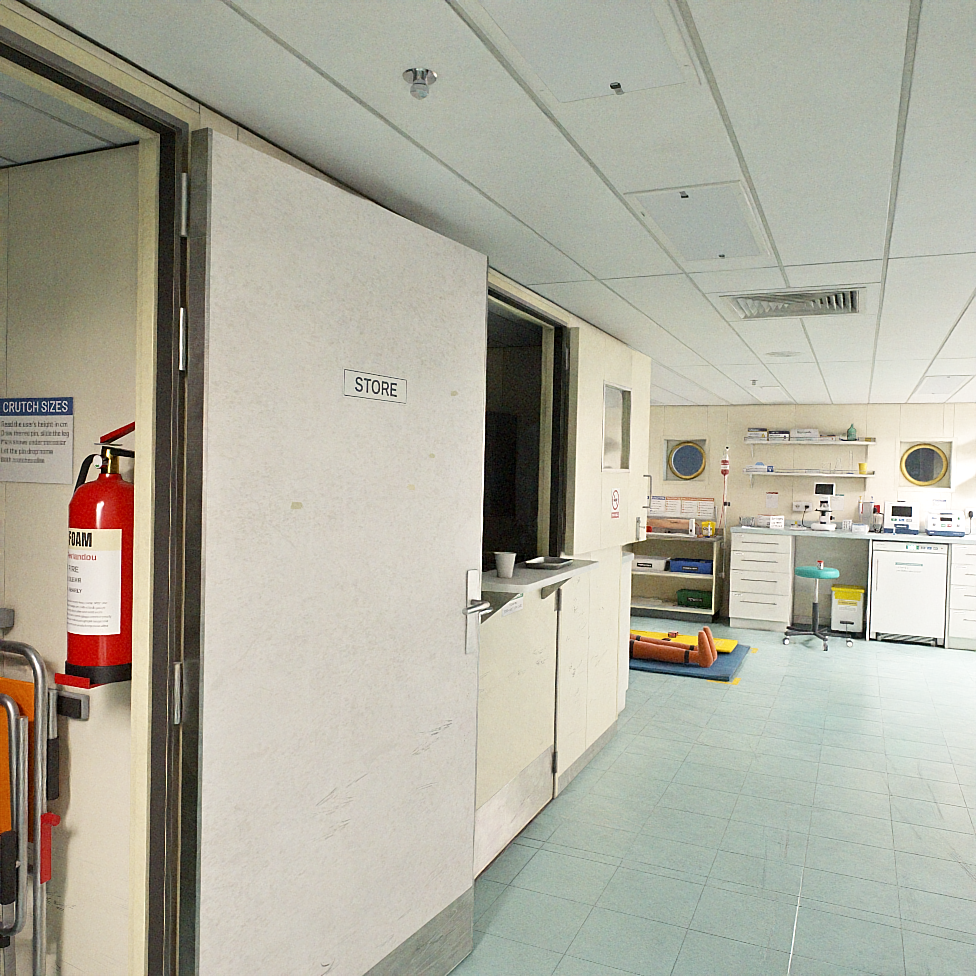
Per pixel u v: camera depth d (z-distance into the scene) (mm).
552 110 1539
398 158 1797
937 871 2946
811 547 7707
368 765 1936
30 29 1226
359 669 1896
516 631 3075
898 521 7054
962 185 1883
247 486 1585
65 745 1851
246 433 1578
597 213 2151
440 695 2193
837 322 3602
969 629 6711
